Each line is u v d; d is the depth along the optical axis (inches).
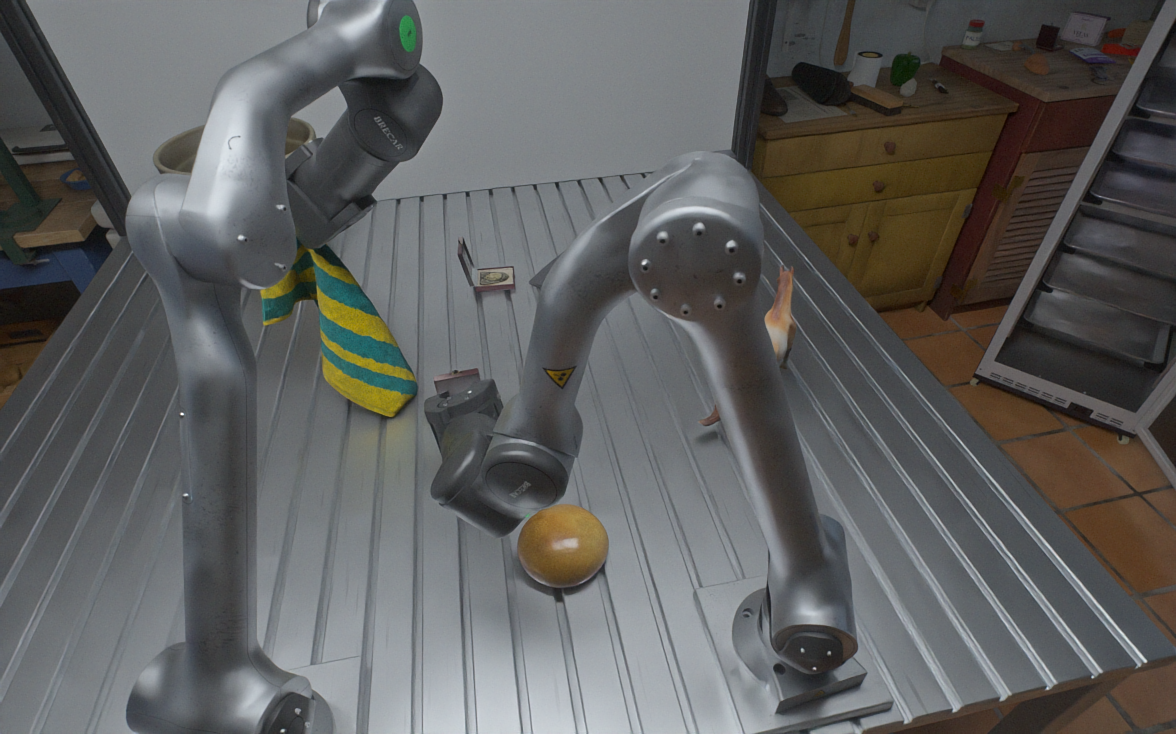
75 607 26.26
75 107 43.79
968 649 24.35
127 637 25.76
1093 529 68.09
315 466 31.67
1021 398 82.98
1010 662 23.96
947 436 32.45
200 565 16.86
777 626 19.84
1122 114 60.30
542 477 17.78
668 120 53.38
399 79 21.06
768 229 48.34
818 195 78.11
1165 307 70.56
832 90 72.43
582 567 25.64
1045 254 70.70
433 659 24.41
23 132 65.73
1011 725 31.45
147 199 14.79
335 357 32.19
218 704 17.49
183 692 17.61
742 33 49.97
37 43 40.49
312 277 32.26
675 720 22.65
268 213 15.32
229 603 17.36
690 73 51.20
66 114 43.12
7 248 54.28
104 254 61.84
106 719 23.00
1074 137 77.40
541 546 25.87
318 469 31.53
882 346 37.84
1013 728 31.35
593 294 14.61
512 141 51.93
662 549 27.83
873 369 36.34
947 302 93.98
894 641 24.63
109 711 23.20
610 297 14.84
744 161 55.91
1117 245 70.69
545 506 18.73
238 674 17.82
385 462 31.79
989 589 26.19
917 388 35.11
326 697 22.81
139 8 41.42
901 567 26.99
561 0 45.96
